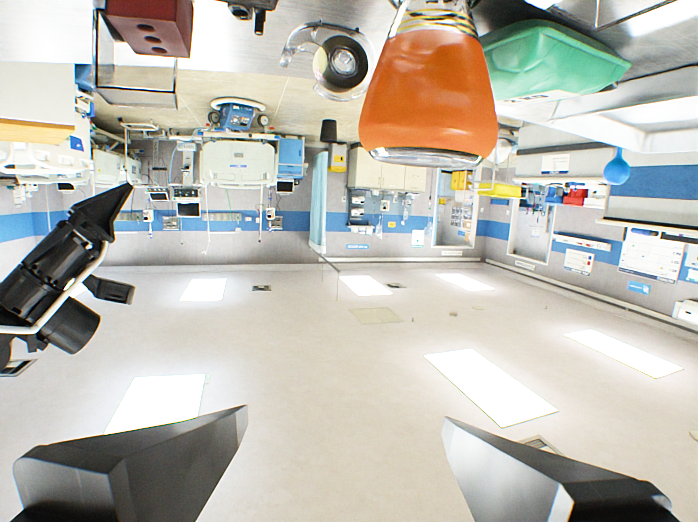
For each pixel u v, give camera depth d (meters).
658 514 0.063
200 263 6.394
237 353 3.198
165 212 5.977
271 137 4.119
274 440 2.050
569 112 0.420
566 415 2.374
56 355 2.743
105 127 4.765
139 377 2.570
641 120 0.478
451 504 1.609
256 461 1.852
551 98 0.302
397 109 0.180
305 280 6.143
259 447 1.972
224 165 4.037
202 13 0.280
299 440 2.071
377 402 2.554
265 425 2.189
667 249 4.194
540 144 3.154
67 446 0.069
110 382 2.454
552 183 3.266
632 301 4.731
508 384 2.837
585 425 2.242
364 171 6.378
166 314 4.031
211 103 3.513
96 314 0.389
